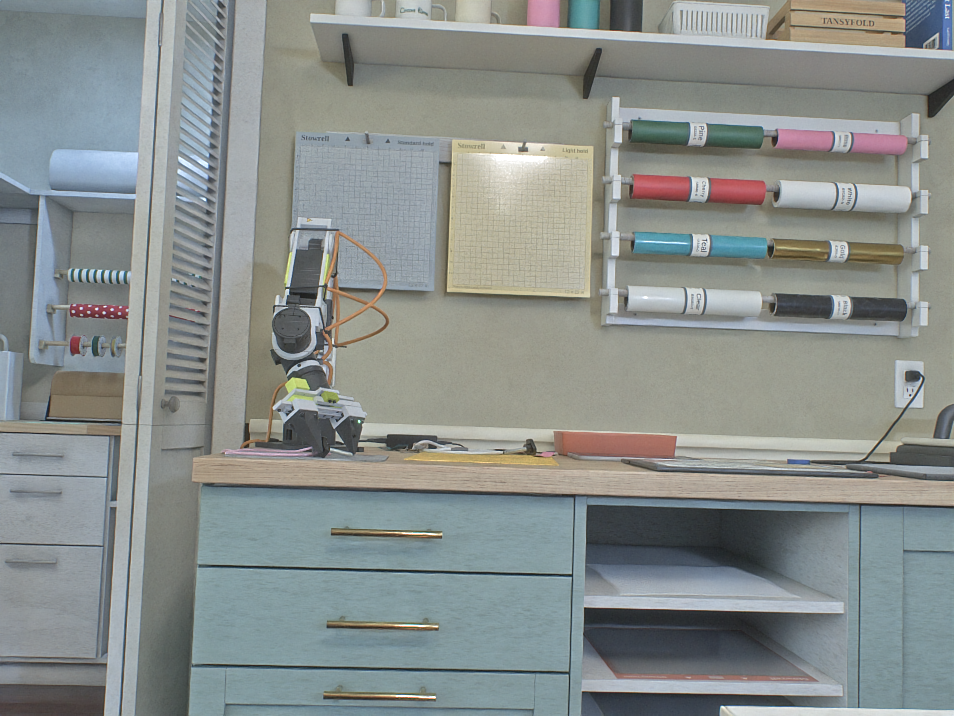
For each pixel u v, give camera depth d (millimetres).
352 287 2093
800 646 1637
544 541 1441
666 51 2039
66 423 3262
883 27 2042
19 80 3819
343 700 1409
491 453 1816
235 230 2118
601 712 1566
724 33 2038
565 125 2193
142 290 1869
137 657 1819
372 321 2138
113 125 3829
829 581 1531
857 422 2187
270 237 2137
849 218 2218
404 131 2170
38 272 3489
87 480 3155
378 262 1686
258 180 2144
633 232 2105
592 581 1583
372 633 1418
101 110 3830
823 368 2191
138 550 1834
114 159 3563
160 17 1902
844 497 1442
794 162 2219
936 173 2237
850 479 1445
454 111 2180
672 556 1914
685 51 2035
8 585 3119
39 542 3134
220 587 1409
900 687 1458
